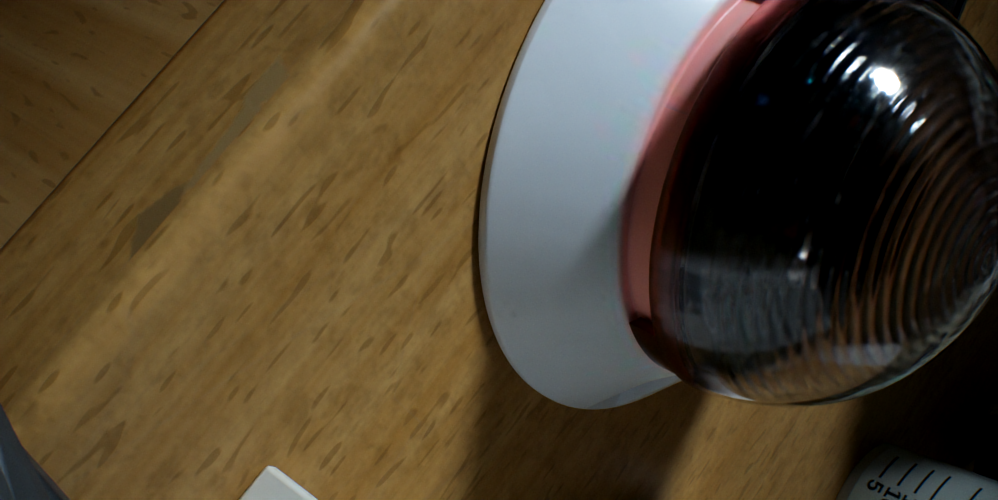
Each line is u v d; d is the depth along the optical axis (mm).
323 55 162
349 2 166
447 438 205
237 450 172
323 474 186
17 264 163
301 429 180
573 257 192
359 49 163
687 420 260
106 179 166
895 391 337
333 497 190
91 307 153
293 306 170
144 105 171
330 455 186
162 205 158
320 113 162
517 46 184
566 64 183
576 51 183
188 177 159
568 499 238
